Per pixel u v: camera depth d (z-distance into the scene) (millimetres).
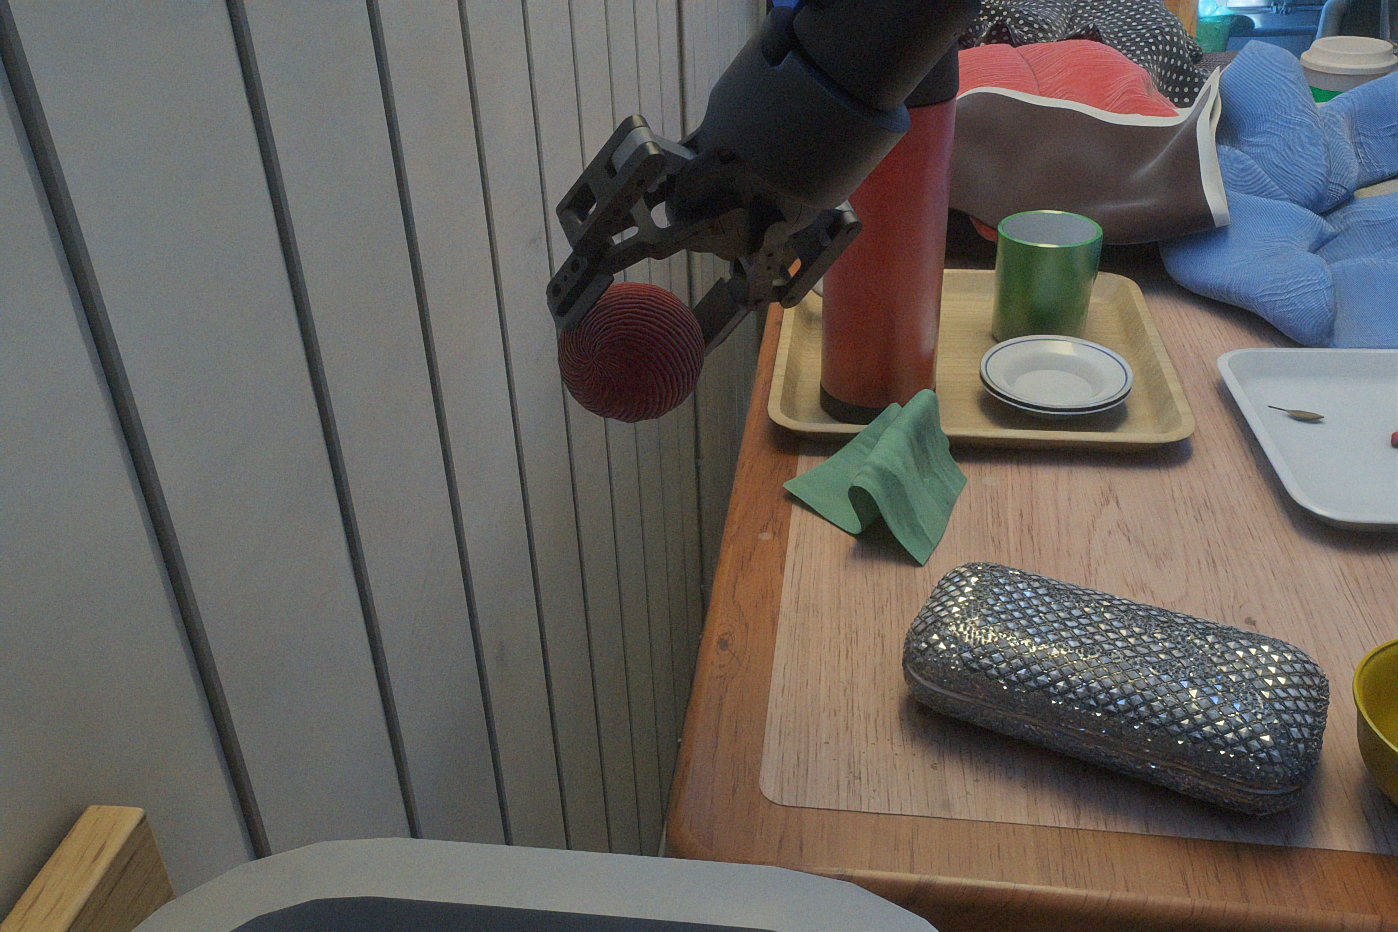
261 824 456
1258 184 1077
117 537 360
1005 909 569
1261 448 885
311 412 481
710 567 1806
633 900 274
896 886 575
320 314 486
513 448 760
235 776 442
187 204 390
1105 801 610
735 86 512
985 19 1445
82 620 345
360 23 514
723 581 775
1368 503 819
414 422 591
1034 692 613
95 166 344
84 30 338
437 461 625
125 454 369
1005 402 950
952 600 659
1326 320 993
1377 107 1143
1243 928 555
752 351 2345
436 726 640
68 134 332
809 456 898
